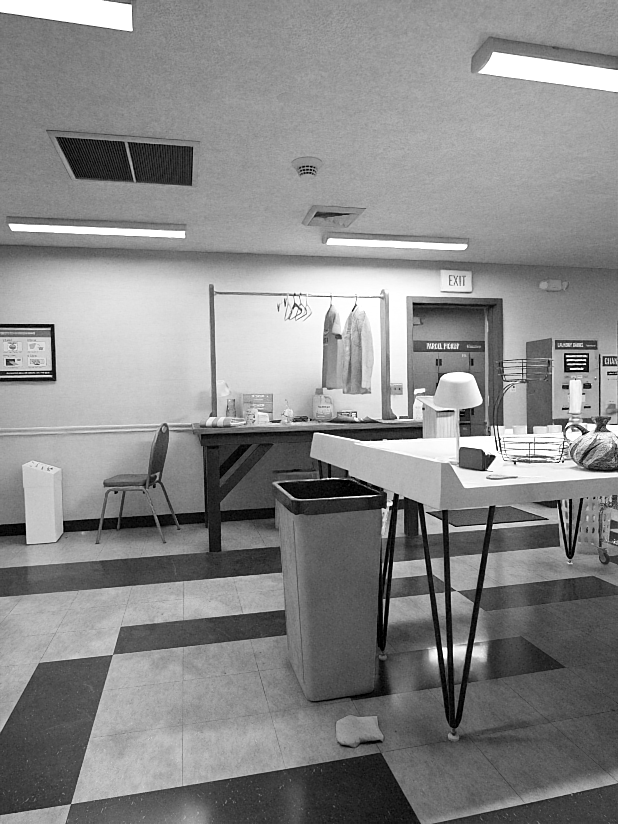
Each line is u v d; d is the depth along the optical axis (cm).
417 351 763.4
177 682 213.4
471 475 186.6
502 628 256.7
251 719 187.7
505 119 259.5
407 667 221.8
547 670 216.4
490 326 559.2
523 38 199.5
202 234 433.1
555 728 178.4
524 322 556.7
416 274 528.9
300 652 203.6
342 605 197.2
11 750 172.2
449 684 171.0
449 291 533.9
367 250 490.9
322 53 206.9
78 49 200.8
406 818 141.5
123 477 442.7
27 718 189.9
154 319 476.1
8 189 331.7
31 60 206.4
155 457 431.8
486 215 399.9
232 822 141.4
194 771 161.5
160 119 253.5
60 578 342.6
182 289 480.6
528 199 368.0
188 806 147.3
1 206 360.1
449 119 258.8
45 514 427.9
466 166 313.0
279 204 369.5
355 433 413.9
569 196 363.2
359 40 199.6
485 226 426.3
